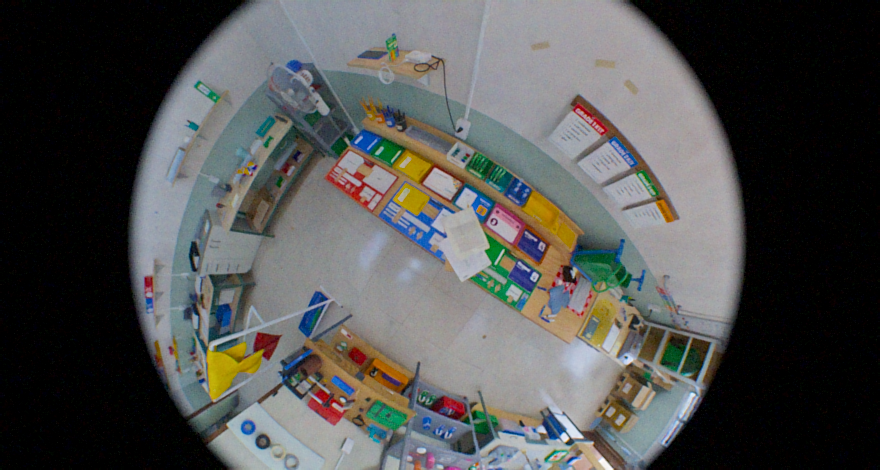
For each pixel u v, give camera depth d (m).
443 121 0.819
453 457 0.660
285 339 1.561
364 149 0.990
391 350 1.582
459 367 1.559
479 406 1.344
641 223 0.422
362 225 1.734
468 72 0.451
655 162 0.239
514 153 0.738
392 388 1.366
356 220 1.740
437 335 1.606
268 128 1.076
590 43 0.140
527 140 0.611
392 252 1.702
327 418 0.671
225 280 1.425
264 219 1.505
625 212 0.467
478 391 1.504
